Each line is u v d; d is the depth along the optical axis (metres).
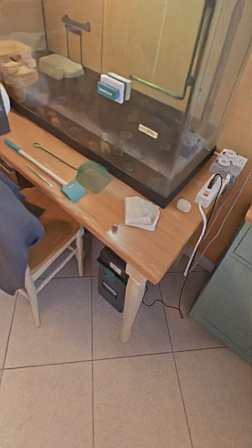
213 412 1.137
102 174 0.941
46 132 1.102
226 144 1.165
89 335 1.298
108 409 1.102
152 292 1.500
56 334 1.284
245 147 1.114
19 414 1.057
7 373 1.149
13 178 1.916
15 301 1.373
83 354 1.236
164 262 0.712
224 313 1.168
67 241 1.136
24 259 0.656
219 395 1.184
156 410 1.118
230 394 1.191
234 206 1.295
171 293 1.509
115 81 0.716
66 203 0.825
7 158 0.958
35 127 1.119
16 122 1.130
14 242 0.635
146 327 1.358
